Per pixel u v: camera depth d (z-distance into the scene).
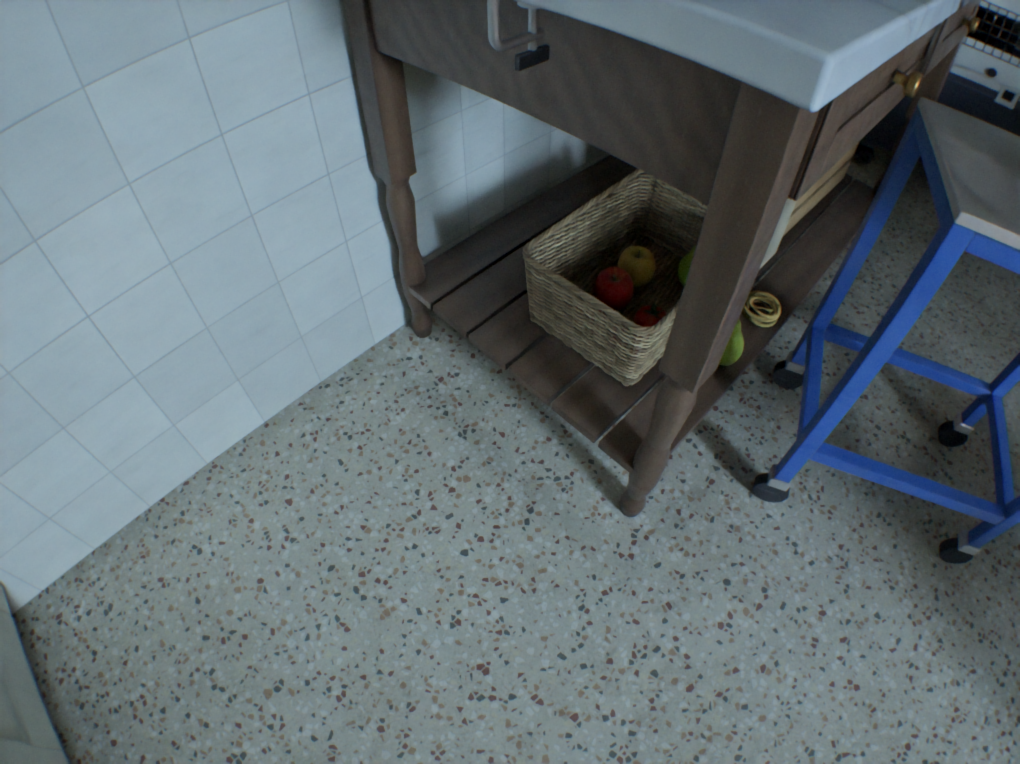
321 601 0.912
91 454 0.839
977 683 0.768
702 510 1.013
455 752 0.767
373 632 0.883
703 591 0.920
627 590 0.926
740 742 0.761
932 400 1.154
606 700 0.815
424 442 1.108
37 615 0.852
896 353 0.979
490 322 1.070
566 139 1.319
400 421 1.137
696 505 1.020
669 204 1.118
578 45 0.492
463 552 0.972
